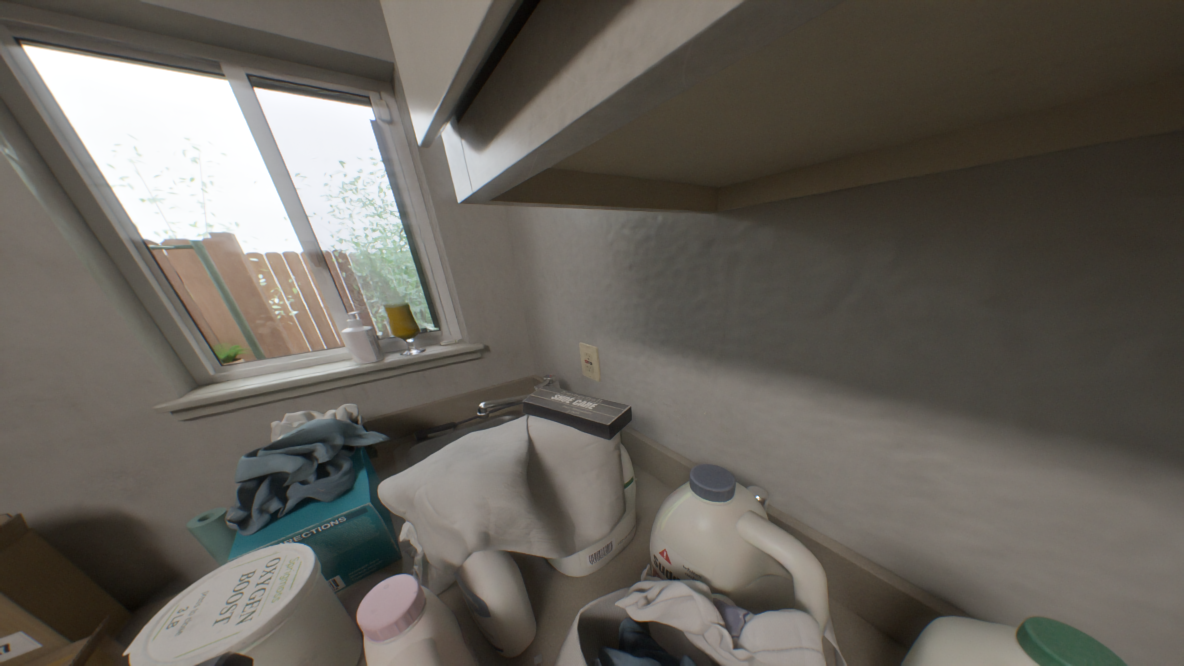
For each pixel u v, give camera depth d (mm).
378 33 640
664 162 260
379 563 481
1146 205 185
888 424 320
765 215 350
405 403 868
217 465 686
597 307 663
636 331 587
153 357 597
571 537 363
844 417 350
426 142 197
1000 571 287
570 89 109
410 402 875
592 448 394
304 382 707
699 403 517
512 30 216
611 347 668
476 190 204
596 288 645
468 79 134
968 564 303
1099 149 191
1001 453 263
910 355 290
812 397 371
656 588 289
